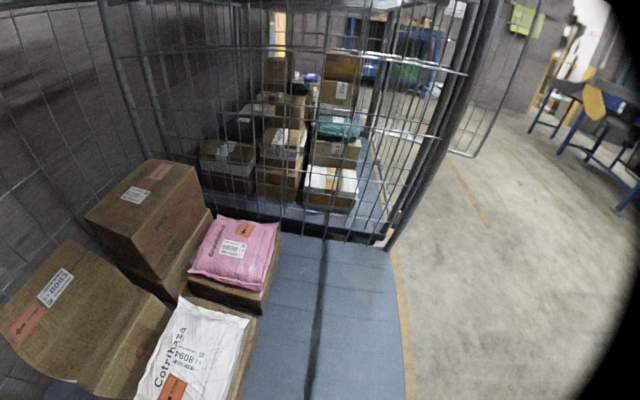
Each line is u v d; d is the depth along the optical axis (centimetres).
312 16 278.2
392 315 48.4
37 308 22.0
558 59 254.0
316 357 42.1
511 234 85.5
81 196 48.5
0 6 17.5
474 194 111.2
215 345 33.2
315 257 63.6
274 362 41.4
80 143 46.5
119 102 56.5
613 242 67.3
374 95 116.0
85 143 48.0
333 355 42.2
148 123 70.2
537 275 65.7
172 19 69.7
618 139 191.8
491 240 84.3
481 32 26.9
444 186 117.7
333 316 49.6
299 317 49.8
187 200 49.4
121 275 31.4
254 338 40.2
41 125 36.1
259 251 48.5
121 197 41.5
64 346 20.6
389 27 86.2
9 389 24.8
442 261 78.9
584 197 102.0
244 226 54.6
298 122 84.0
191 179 50.0
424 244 86.5
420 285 71.8
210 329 35.6
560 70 263.1
